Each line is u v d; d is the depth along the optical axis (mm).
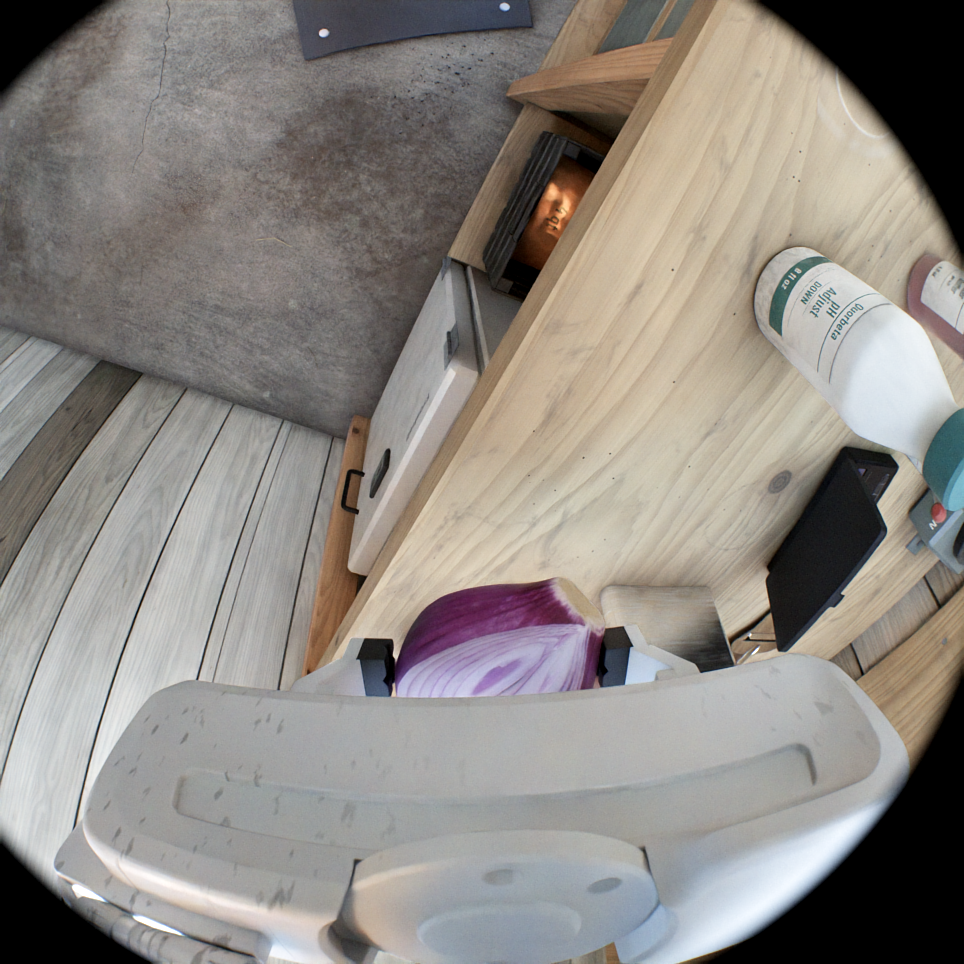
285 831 81
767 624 381
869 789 51
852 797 51
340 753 103
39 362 1058
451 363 664
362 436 1251
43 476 856
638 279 200
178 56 696
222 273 1051
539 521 295
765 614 379
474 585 335
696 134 154
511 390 239
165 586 840
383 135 864
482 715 115
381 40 714
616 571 327
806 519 288
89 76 677
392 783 94
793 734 84
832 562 238
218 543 963
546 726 108
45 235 926
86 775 532
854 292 137
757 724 91
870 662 425
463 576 329
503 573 327
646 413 246
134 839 68
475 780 93
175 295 1079
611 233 188
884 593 384
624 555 317
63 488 865
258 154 876
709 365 226
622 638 157
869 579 361
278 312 1122
